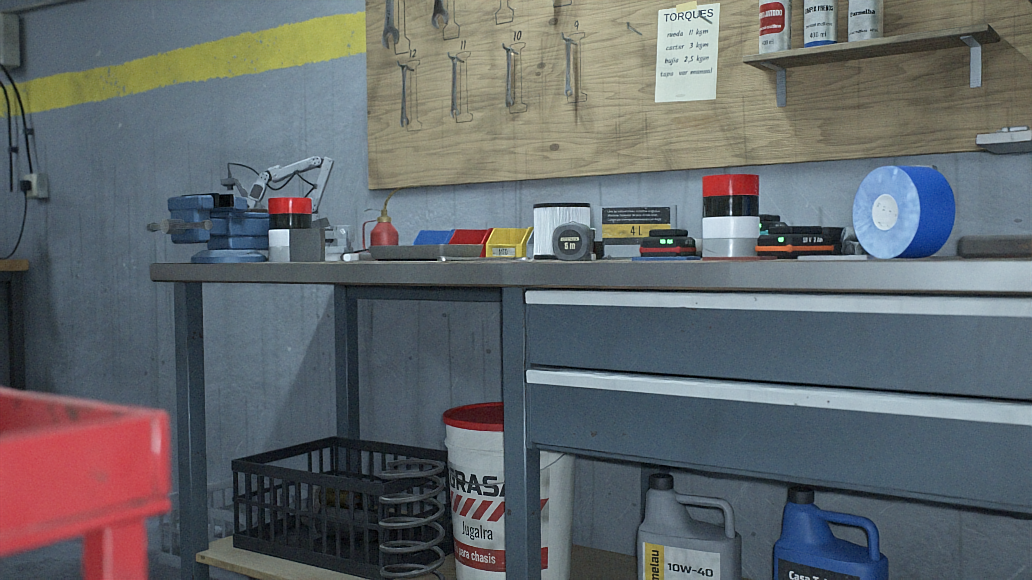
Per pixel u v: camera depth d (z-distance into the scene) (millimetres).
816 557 1678
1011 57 1789
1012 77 1789
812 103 2007
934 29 1864
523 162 2438
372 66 2727
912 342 1341
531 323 1715
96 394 3648
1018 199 1811
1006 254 1424
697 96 2155
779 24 1952
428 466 2693
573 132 2348
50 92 3752
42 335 3858
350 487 2160
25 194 3758
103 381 3617
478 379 2577
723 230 1688
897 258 1524
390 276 1863
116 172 3515
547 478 2031
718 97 2127
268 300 3057
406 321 2719
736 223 1682
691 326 1535
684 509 1843
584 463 2393
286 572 2196
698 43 2149
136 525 658
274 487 2493
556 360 1687
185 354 2320
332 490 2427
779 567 1729
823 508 2049
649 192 2259
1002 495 1282
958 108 1845
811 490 1735
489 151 2499
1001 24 1796
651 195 2257
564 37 2286
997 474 1285
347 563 2174
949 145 1857
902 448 1354
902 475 1356
